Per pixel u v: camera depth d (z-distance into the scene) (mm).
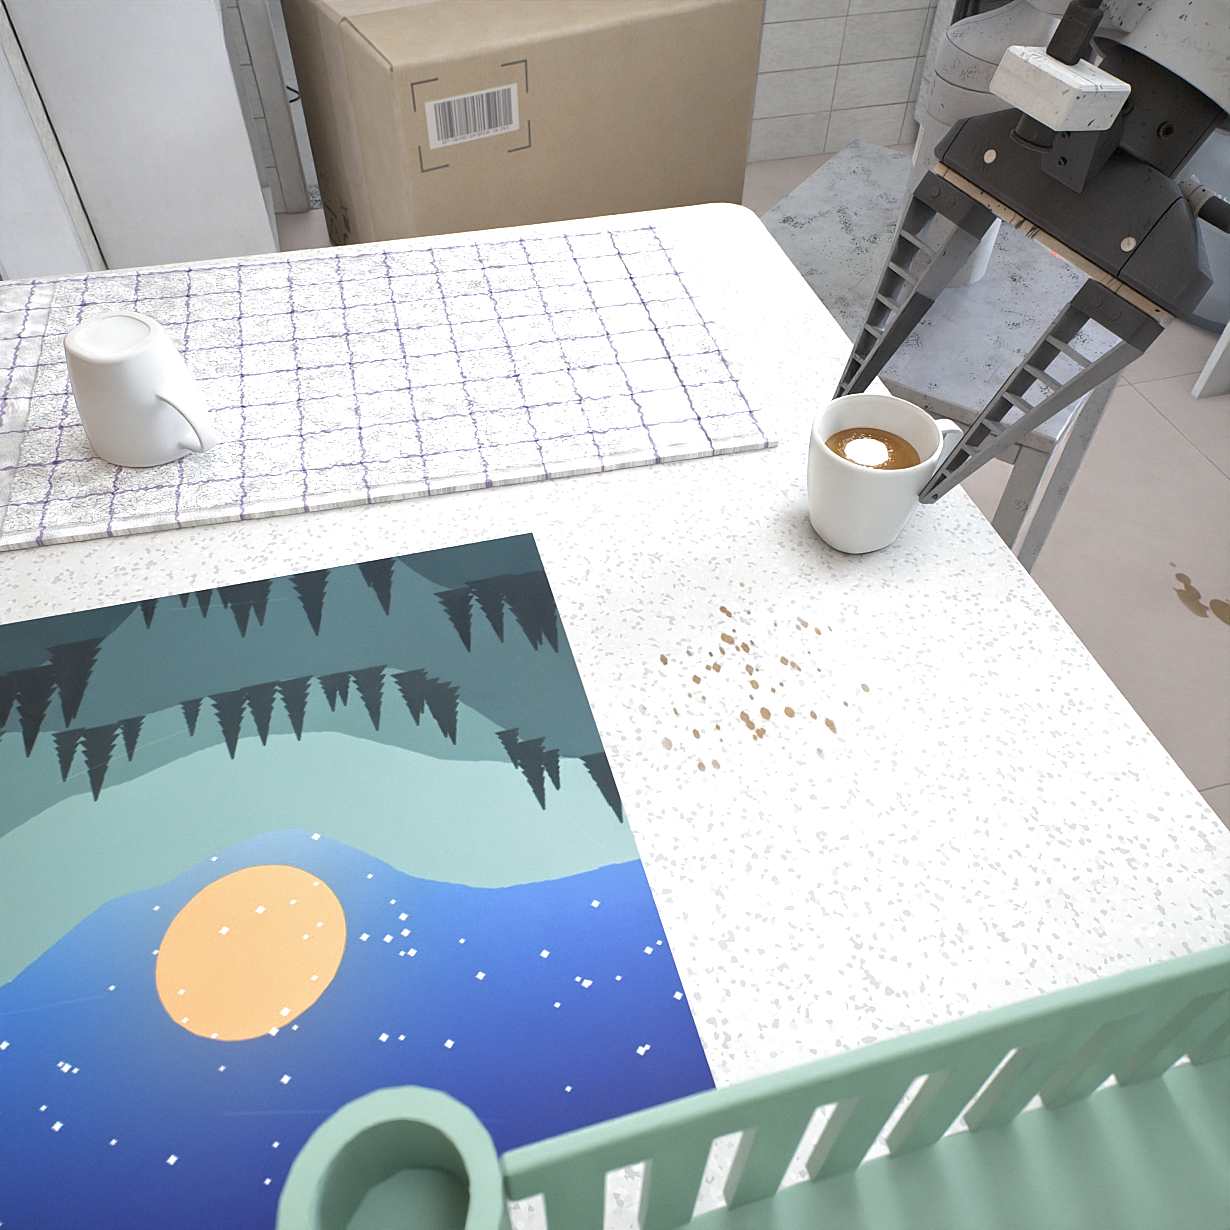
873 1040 372
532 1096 356
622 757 450
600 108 1787
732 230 762
